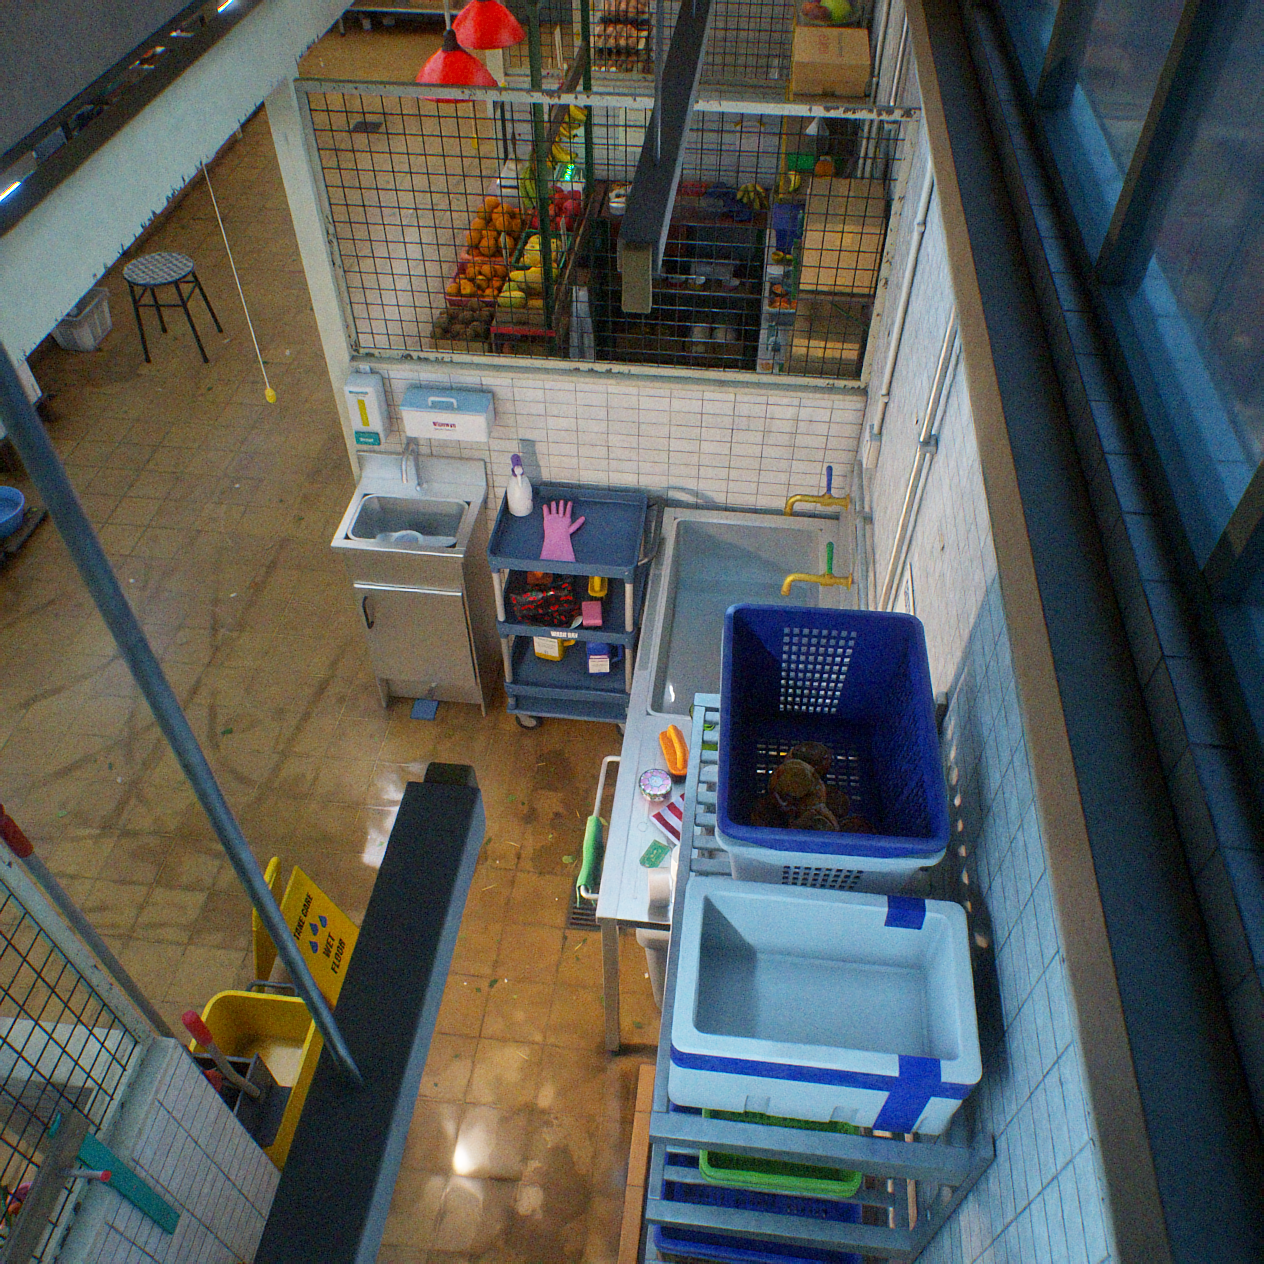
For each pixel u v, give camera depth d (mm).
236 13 2517
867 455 2873
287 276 6363
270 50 2642
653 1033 3247
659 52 1548
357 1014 739
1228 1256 658
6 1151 3008
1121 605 1036
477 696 4067
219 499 4954
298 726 4047
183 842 3697
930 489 2082
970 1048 1240
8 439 5025
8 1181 2954
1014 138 1676
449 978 3364
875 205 3071
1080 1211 1002
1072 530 1119
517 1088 3133
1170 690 908
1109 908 820
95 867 3629
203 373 5660
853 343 3270
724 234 5432
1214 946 792
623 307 1562
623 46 5784
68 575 4603
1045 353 1350
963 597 1715
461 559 3417
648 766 2862
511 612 3664
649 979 3365
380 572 3544
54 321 1910
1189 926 810
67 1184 1698
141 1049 1846
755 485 3532
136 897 3552
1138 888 832
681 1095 1344
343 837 3714
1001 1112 1272
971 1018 1265
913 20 2389
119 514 4878
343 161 7457
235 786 3858
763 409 3311
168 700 409
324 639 4354
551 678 3880
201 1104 2014
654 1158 1686
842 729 1748
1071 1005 866
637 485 3587
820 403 3272
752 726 1751
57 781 3869
